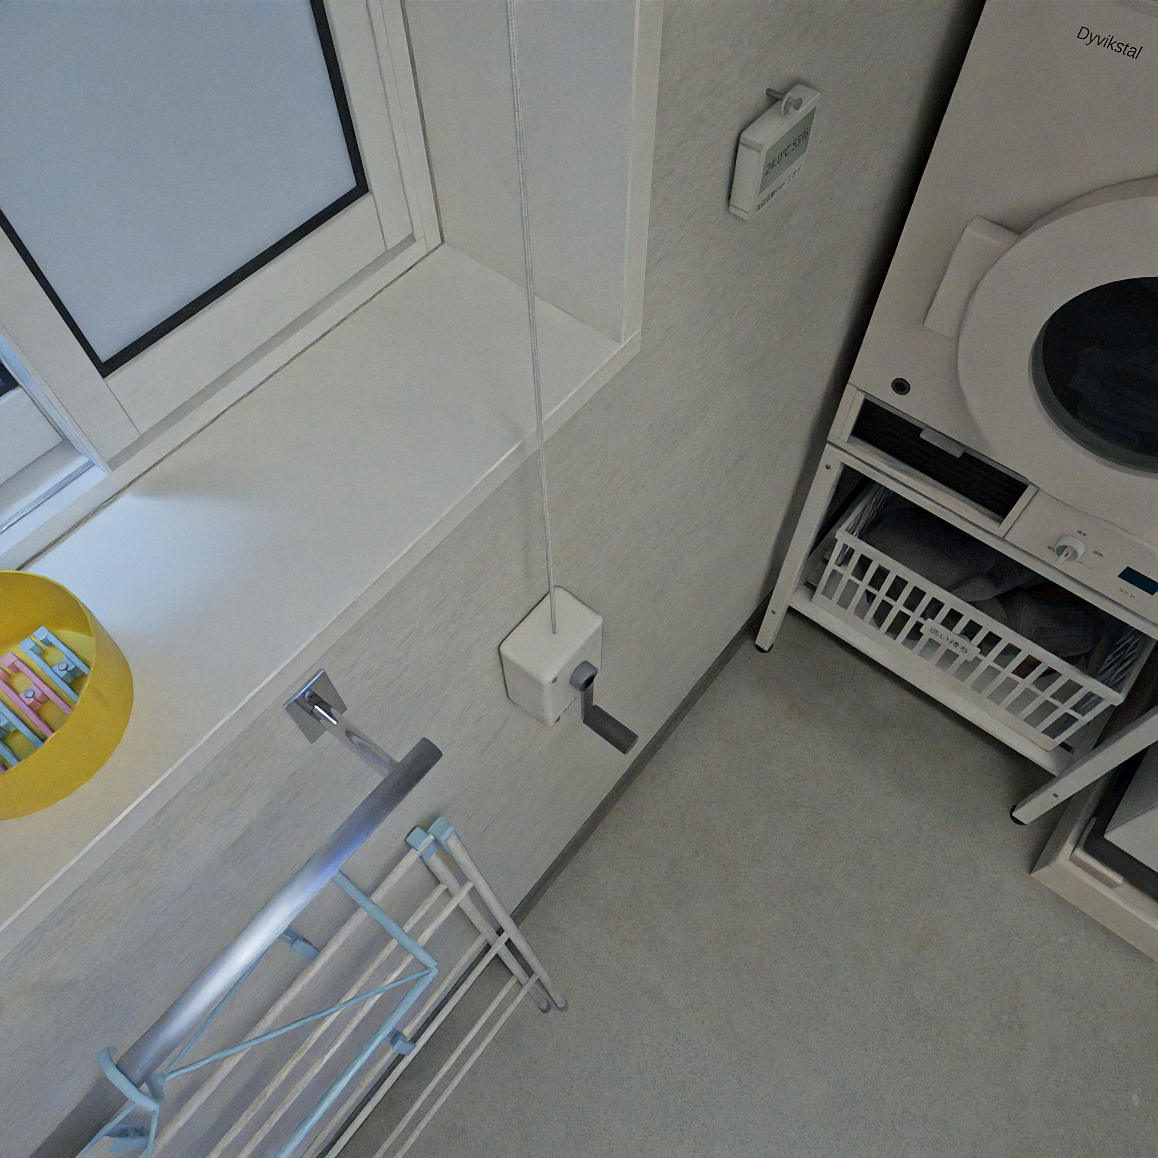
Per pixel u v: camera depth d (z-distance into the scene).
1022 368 1.033
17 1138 0.641
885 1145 1.534
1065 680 1.494
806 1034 1.616
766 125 0.659
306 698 0.608
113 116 0.490
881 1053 1.601
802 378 1.193
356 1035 1.237
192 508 0.607
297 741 0.642
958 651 1.620
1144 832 1.465
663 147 0.592
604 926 1.707
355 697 0.676
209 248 0.581
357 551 0.589
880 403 1.266
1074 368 1.303
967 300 1.027
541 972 1.412
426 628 0.707
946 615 1.669
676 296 0.736
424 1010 1.183
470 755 0.964
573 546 0.864
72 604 0.530
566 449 0.730
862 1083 1.579
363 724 0.713
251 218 0.594
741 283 0.834
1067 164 0.893
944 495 1.304
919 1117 1.554
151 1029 0.526
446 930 1.317
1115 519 1.096
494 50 0.557
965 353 1.068
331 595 0.573
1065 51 0.829
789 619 2.029
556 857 1.692
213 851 0.634
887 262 1.210
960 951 1.683
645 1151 1.531
